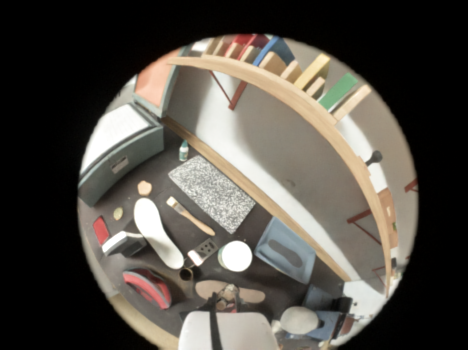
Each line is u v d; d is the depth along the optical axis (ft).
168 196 1.223
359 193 0.971
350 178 0.955
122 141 0.685
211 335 0.185
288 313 0.879
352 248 1.471
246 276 1.238
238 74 0.301
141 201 1.009
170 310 0.685
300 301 1.339
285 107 0.866
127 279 0.512
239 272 1.228
